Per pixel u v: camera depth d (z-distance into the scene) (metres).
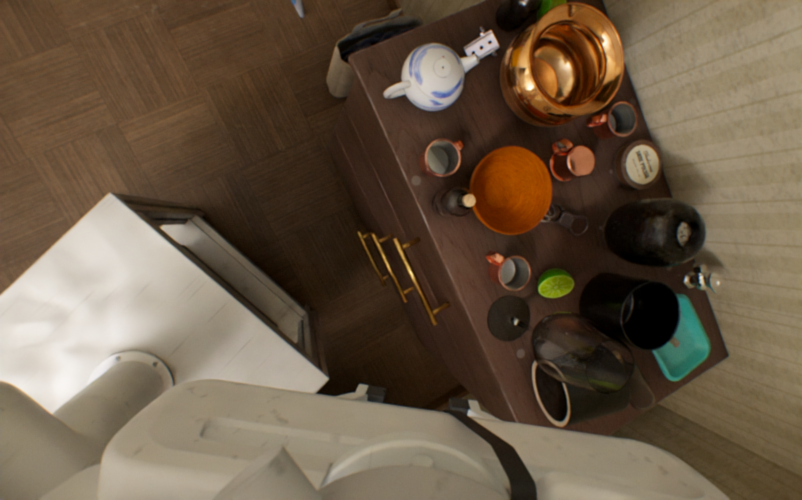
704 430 0.936
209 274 0.758
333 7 1.358
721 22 0.545
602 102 0.572
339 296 1.416
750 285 0.680
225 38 1.293
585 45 0.623
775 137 0.550
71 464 0.457
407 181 0.628
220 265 1.186
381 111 0.613
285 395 0.181
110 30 1.223
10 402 0.450
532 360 0.691
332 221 1.397
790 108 0.520
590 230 0.701
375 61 0.607
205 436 0.145
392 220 0.916
